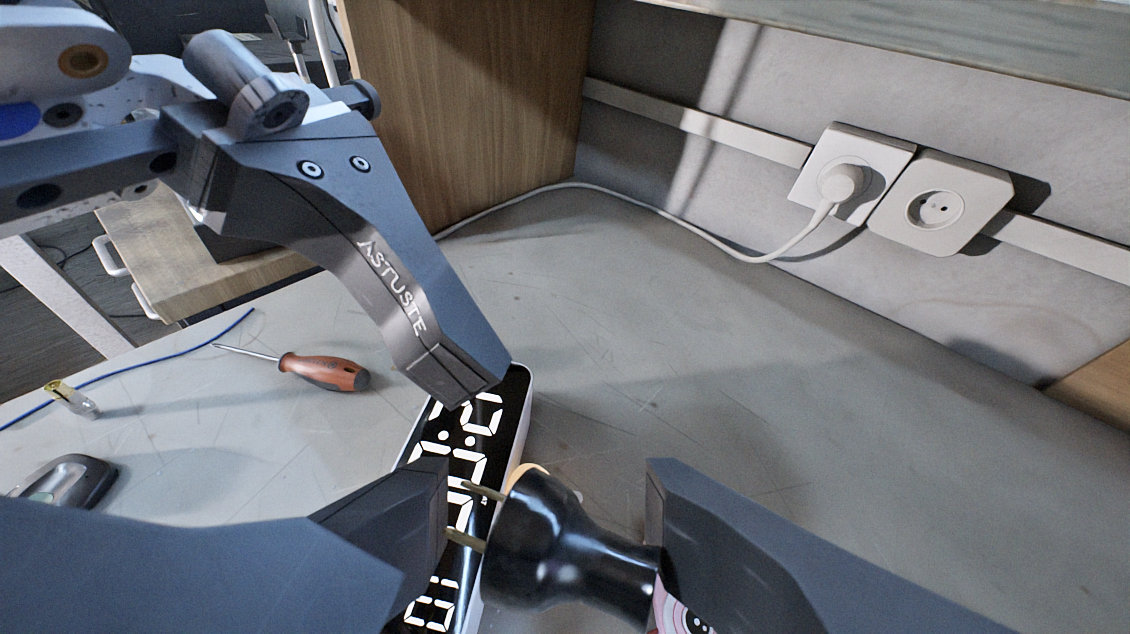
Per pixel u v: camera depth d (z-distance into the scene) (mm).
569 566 85
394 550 82
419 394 324
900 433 350
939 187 361
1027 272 379
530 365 361
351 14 310
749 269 526
